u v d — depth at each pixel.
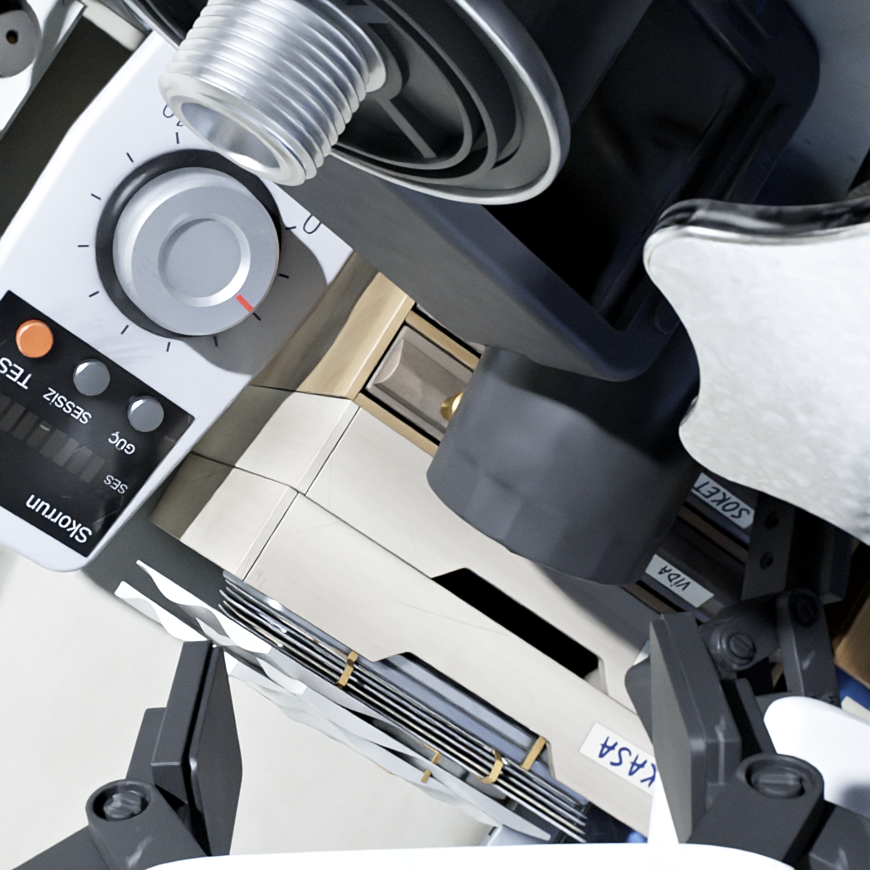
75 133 0.481
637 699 0.345
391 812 0.692
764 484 0.161
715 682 0.216
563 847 0.181
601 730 0.525
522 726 0.525
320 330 0.565
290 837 0.680
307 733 0.678
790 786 0.195
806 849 0.190
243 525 0.508
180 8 0.202
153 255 0.478
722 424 0.155
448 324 0.370
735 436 0.156
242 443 0.570
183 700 0.234
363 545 0.497
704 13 0.320
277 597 0.491
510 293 0.309
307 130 0.174
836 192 0.395
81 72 0.625
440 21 0.155
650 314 0.326
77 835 0.218
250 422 0.577
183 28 0.203
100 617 0.648
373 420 0.492
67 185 0.485
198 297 0.491
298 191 0.337
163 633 0.656
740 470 0.161
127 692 0.654
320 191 0.326
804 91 0.333
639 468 0.394
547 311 0.313
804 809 0.190
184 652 0.248
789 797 0.195
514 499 0.404
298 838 0.681
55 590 0.641
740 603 0.368
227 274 0.490
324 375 0.525
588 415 0.391
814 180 0.396
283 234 0.511
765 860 0.173
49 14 0.579
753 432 0.153
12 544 0.533
